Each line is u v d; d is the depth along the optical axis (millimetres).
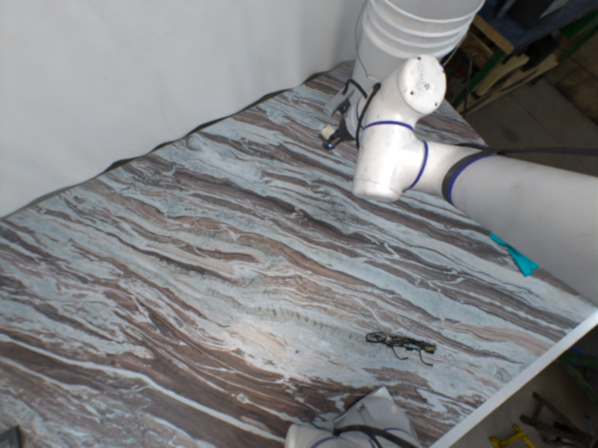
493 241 768
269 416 621
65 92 565
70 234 754
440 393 642
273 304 702
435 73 370
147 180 812
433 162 399
